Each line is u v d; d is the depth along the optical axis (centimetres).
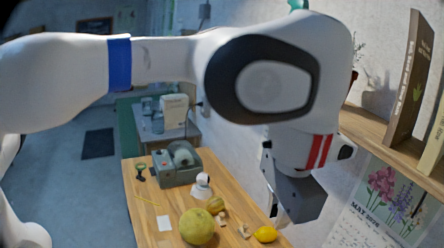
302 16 20.0
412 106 32.6
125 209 192.6
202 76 20.0
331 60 20.6
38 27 260.6
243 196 115.8
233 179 127.9
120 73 24.3
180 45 27.3
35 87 13.8
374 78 49.7
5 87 11.9
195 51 27.1
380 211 50.9
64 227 153.3
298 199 26.4
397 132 32.5
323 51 20.2
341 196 64.9
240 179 123.7
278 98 19.7
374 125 42.8
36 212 155.2
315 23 19.5
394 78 44.3
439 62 31.6
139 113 188.1
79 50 17.7
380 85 48.5
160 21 289.4
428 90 36.1
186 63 28.6
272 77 18.7
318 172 73.3
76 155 254.9
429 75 35.0
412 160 29.9
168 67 27.9
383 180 50.1
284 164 28.5
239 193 117.6
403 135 35.5
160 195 109.0
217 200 98.4
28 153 234.8
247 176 116.6
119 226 173.0
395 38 41.0
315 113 23.5
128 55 24.0
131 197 104.1
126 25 373.1
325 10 58.5
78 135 301.4
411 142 37.3
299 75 19.1
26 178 191.1
